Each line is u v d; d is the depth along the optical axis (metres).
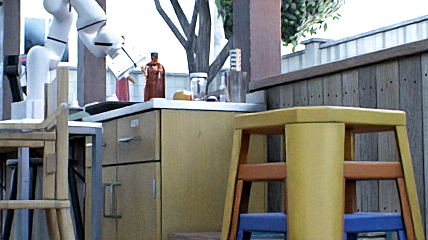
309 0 12.692
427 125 2.446
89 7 3.152
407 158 1.544
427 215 2.435
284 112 1.496
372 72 2.679
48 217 2.517
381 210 2.620
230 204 1.588
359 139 2.731
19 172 2.955
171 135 3.031
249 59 3.362
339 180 1.445
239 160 1.667
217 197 3.090
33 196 3.810
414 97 2.499
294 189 1.447
